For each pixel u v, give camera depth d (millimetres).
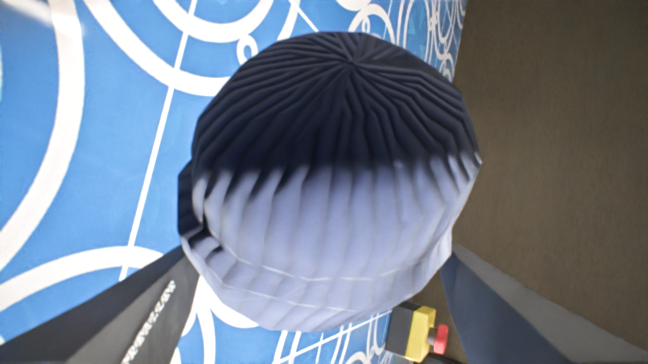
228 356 249
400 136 70
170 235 192
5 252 130
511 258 1808
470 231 1893
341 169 68
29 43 127
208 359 232
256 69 79
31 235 136
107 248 163
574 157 1769
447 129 74
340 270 85
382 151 69
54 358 69
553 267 1739
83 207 151
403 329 598
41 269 140
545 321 81
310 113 70
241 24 215
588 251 1697
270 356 296
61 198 143
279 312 103
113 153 159
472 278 102
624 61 1747
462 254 112
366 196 71
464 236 1900
